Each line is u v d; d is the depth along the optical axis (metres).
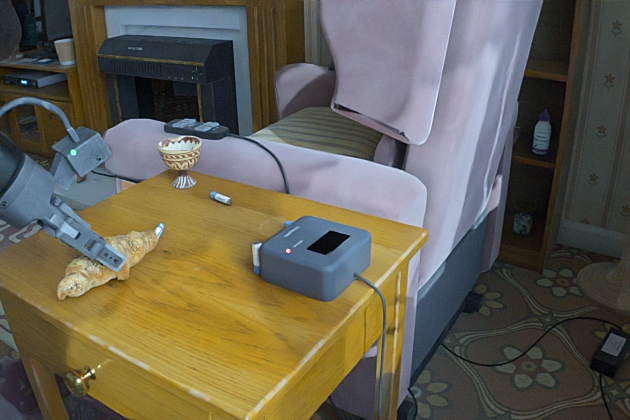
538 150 1.735
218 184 0.968
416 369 1.370
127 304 0.655
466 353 1.493
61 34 2.698
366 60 0.902
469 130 1.000
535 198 1.980
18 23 0.500
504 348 1.504
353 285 0.686
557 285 1.766
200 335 0.603
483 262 1.607
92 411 1.146
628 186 1.806
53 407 0.850
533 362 1.446
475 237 1.468
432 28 0.812
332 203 0.942
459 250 1.355
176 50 2.012
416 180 0.983
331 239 0.723
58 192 2.381
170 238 0.799
